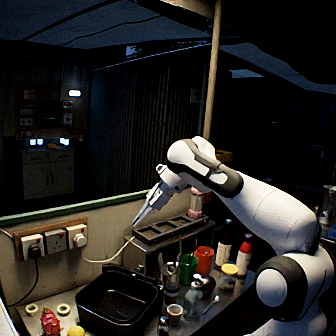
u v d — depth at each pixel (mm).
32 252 873
